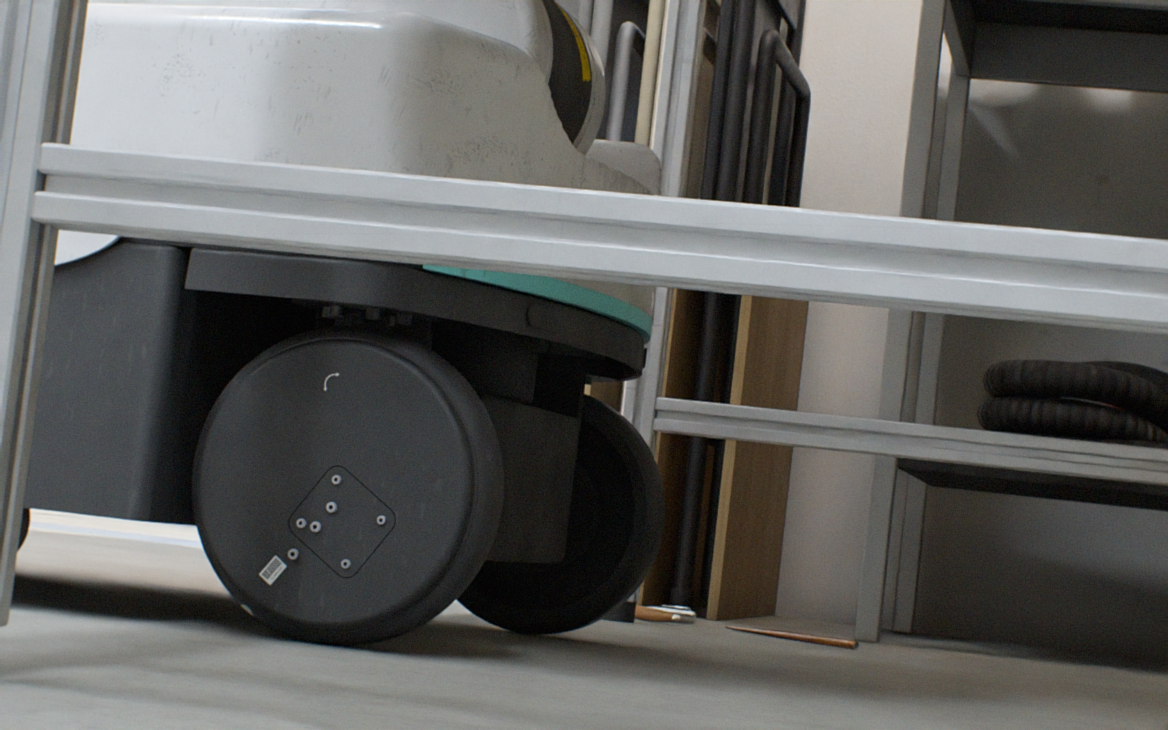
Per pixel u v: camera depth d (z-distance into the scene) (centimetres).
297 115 152.5
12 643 124.4
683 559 283.5
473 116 154.2
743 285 97.7
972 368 326.5
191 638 144.2
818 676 182.2
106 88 157.9
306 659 137.3
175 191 103.1
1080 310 95.1
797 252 98.1
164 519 153.5
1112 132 325.9
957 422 326.2
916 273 96.4
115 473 151.5
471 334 172.9
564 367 194.0
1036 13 309.9
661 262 98.3
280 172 101.6
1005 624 322.7
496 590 199.7
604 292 167.9
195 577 234.8
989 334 326.5
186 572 244.8
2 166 104.7
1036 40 316.2
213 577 239.8
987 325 326.7
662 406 245.3
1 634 129.8
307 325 175.6
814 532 328.4
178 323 154.3
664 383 282.8
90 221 102.9
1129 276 95.6
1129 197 324.7
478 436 150.9
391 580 150.0
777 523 321.6
